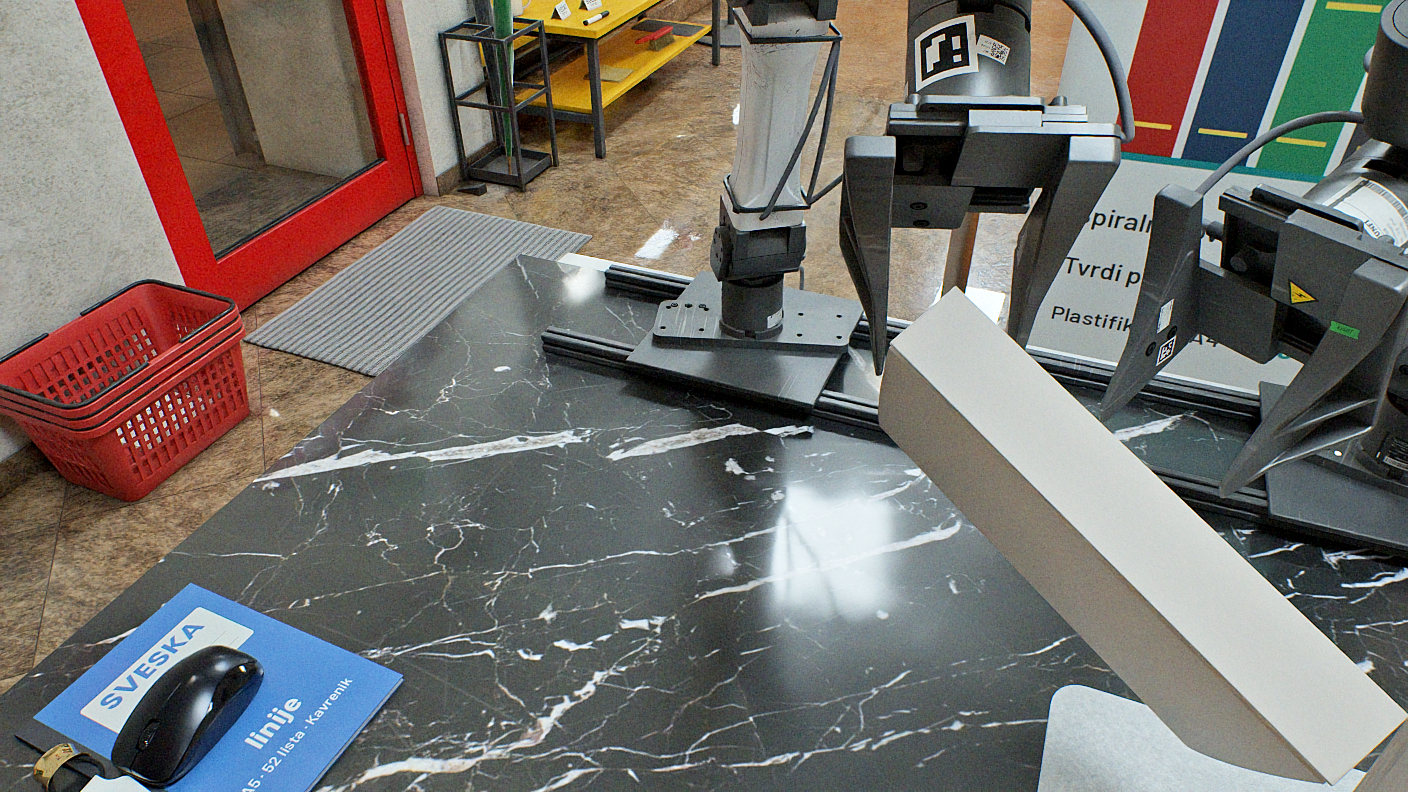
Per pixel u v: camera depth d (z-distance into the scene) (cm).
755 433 89.3
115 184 209.7
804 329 96.8
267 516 81.3
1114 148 37.9
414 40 288.8
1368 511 76.1
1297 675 36.7
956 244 213.6
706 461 86.2
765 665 68.2
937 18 43.0
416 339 247.3
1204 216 150.3
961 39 42.1
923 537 78.2
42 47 188.7
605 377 96.9
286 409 224.8
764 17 70.6
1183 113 142.9
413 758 62.7
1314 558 75.7
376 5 279.4
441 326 105.0
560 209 308.5
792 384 91.0
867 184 40.7
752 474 84.7
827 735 63.6
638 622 71.5
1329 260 41.9
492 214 306.3
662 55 380.4
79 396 206.6
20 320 197.1
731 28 454.0
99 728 64.2
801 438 88.6
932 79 42.4
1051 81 399.4
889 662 68.3
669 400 93.6
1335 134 137.2
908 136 43.4
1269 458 45.7
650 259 280.8
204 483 204.2
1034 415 40.8
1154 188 150.6
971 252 214.9
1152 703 49.5
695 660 68.7
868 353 99.6
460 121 318.9
